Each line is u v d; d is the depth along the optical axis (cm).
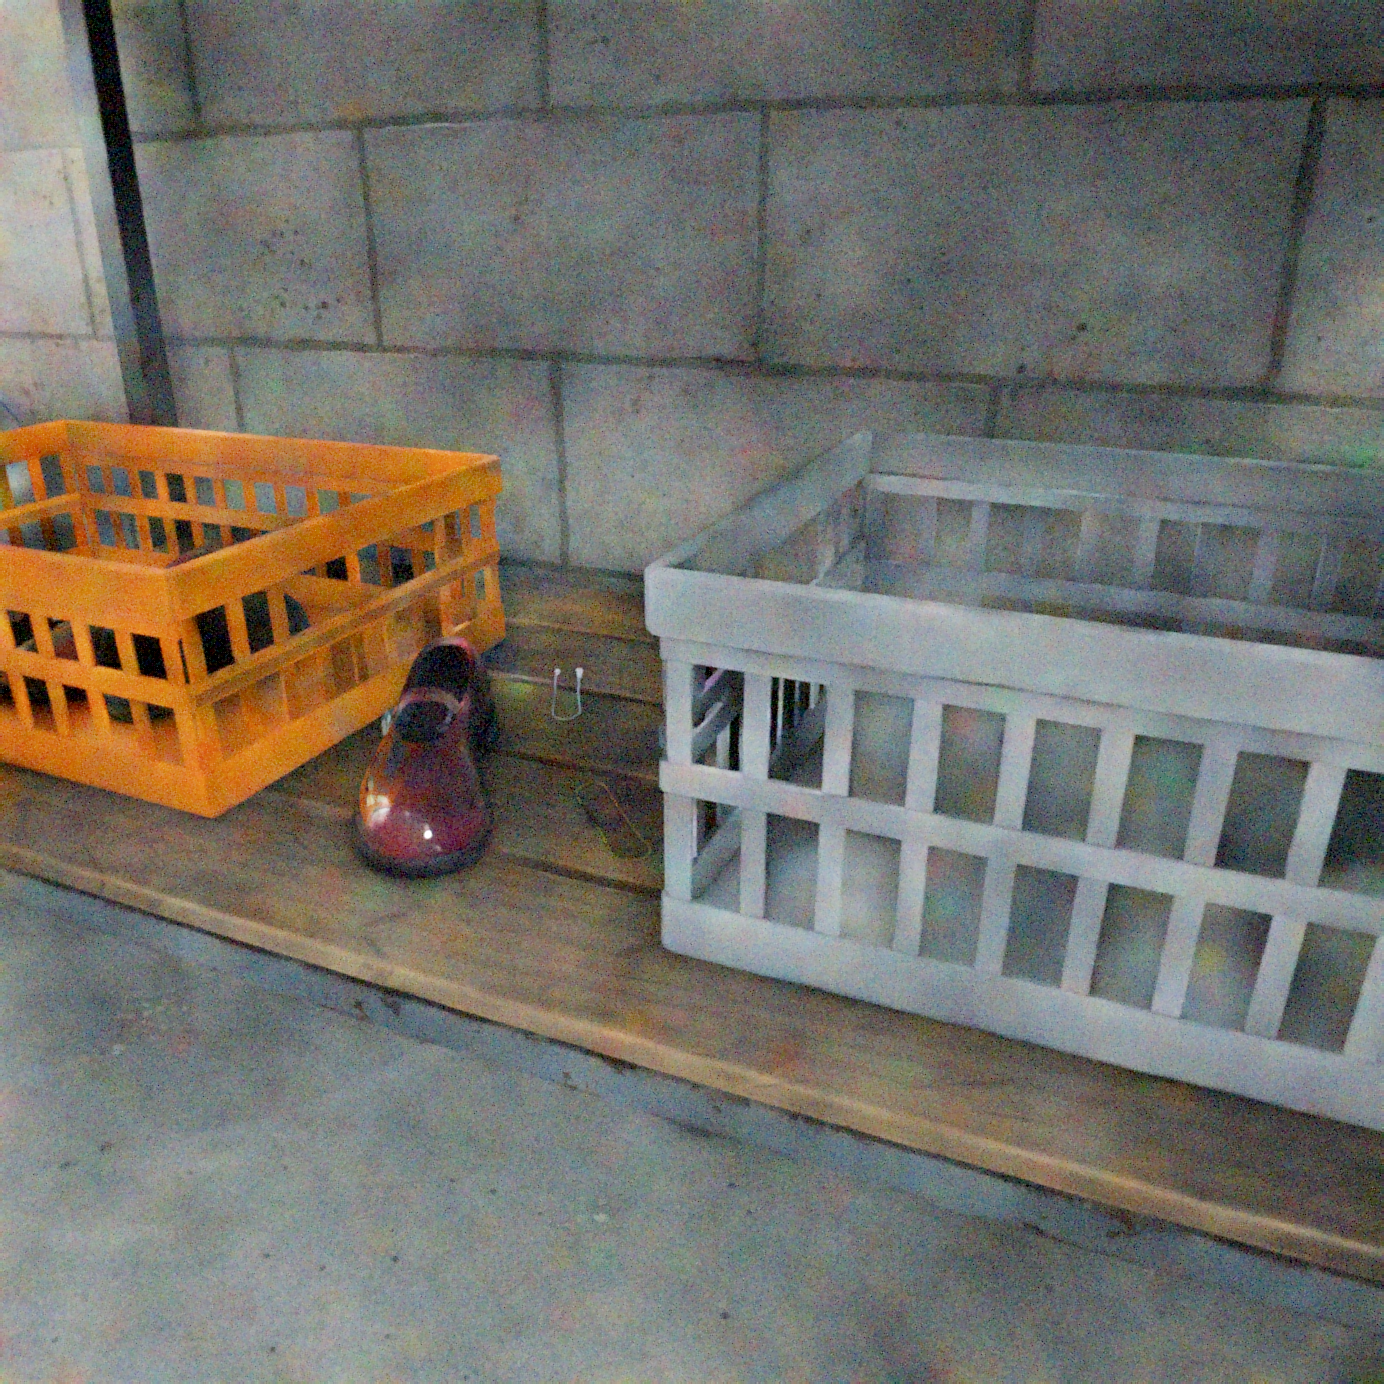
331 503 122.2
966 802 67.5
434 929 56.9
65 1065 76.1
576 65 94.2
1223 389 83.8
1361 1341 56.8
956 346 90.4
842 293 92.4
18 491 119.0
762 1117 47.7
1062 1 78.7
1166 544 89.5
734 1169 68.1
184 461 102.2
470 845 62.1
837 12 84.8
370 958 54.6
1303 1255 39.8
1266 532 69.4
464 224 103.7
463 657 77.7
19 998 82.7
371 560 117.8
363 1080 75.1
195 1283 60.3
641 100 93.1
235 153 110.8
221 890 60.1
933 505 77.2
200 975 85.5
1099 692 41.1
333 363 115.3
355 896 59.6
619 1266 61.7
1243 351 82.3
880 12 83.6
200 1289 60.0
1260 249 79.5
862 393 94.8
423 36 98.5
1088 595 75.1
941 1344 57.2
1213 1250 41.1
